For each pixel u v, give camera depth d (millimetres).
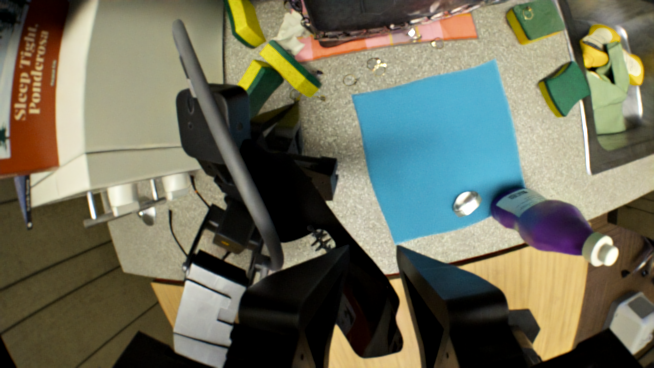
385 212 379
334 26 287
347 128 372
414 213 381
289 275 78
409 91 369
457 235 390
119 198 158
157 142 195
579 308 444
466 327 59
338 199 378
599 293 1434
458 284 75
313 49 361
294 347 51
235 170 79
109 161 127
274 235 93
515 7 339
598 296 1436
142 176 169
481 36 371
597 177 398
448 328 60
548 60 379
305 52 360
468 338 57
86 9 85
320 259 102
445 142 377
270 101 363
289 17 343
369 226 382
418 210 381
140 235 363
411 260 105
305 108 367
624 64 487
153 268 369
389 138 372
